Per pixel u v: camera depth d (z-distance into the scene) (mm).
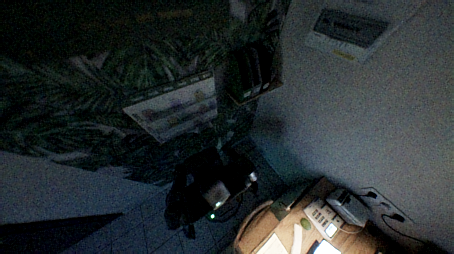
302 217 843
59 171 628
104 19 358
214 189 492
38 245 944
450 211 527
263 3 608
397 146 579
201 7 467
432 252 598
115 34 392
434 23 384
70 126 514
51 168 594
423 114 477
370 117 617
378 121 598
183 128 933
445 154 474
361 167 758
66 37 343
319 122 865
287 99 1018
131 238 1309
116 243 1284
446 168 486
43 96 409
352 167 806
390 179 659
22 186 577
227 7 517
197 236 1327
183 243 1292
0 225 656
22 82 364
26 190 601
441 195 529
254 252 757
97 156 692
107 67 448
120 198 1167
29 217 726
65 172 651
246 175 762
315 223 820
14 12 280
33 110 418
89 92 470
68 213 898
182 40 522
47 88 401
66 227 982
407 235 707
